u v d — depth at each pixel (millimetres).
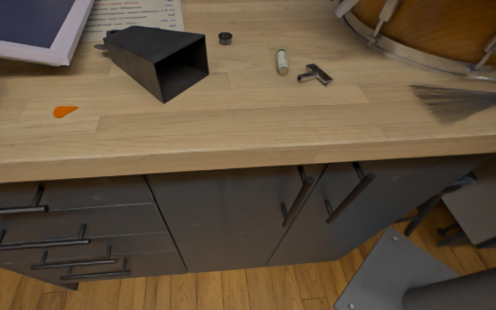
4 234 486
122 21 451
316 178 422
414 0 338
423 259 1098
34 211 353
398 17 362
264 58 384
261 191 444
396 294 1015
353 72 365
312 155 300
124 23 447
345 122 303
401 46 370
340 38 422
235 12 477
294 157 300
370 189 473
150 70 289
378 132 294
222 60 380
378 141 288
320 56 389
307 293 1026
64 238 550
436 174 445
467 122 305
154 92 319
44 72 359
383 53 394
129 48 311
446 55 350
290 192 456
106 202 432
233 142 283
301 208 522
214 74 358
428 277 1054
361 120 306
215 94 332
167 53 287
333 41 416
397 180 452
